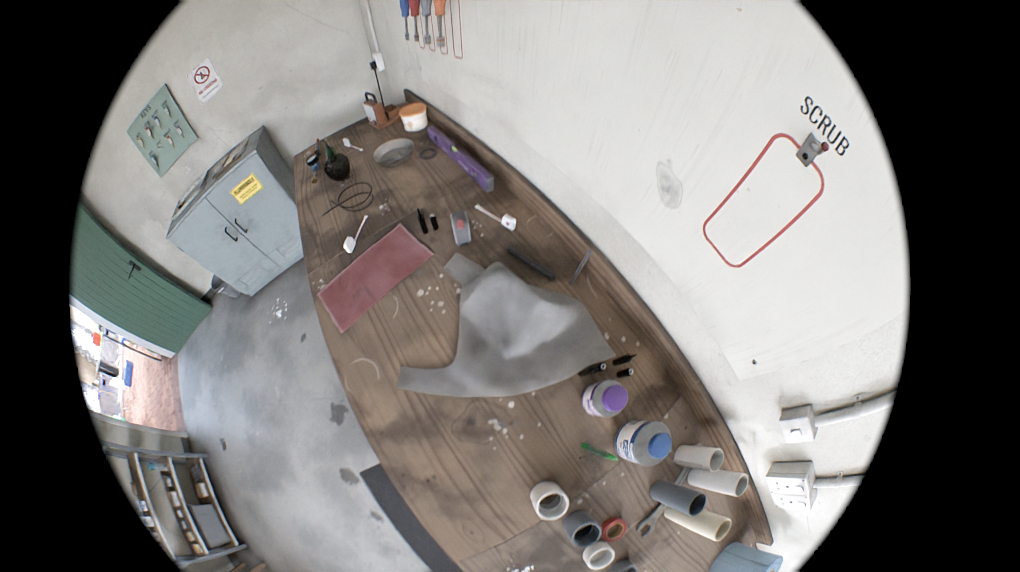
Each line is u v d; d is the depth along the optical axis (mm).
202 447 892
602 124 310
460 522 351
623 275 506
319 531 829
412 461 408
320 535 815
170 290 969
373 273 586
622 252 475
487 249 615
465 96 572
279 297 1535
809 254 119
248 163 873
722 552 202
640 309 475
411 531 916
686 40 124
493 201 684
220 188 822
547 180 565
